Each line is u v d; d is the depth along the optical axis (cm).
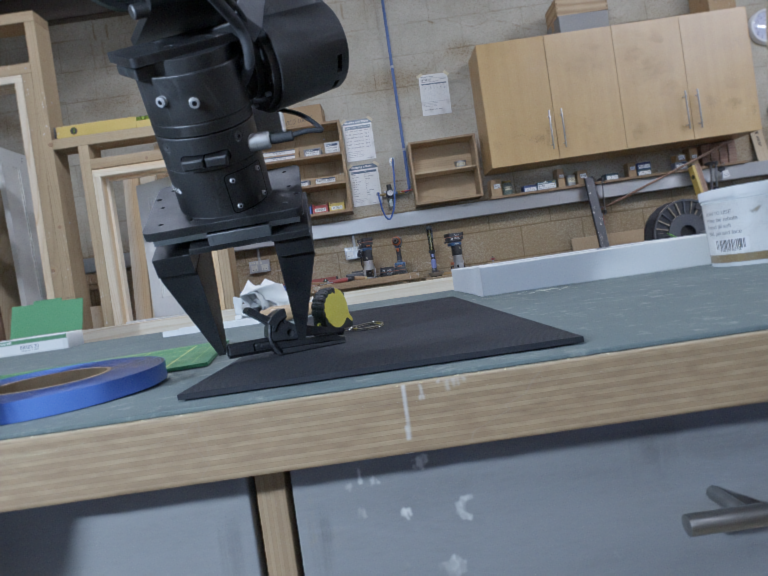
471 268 92.9
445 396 29.8
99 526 35.5
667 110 391.9
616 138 392.0
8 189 369.3
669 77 391.7
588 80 391.6
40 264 389.9
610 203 413.7
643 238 422.6
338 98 423.4
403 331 48.2
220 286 259.7
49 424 31.0
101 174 259.1
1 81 258.7
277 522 35.7
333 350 42.0
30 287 374.5
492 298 79.3
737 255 73.8
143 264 410.3
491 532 35.5
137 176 264.7
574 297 62.2
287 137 36.5
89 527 35.5
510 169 410.6
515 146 392.0
